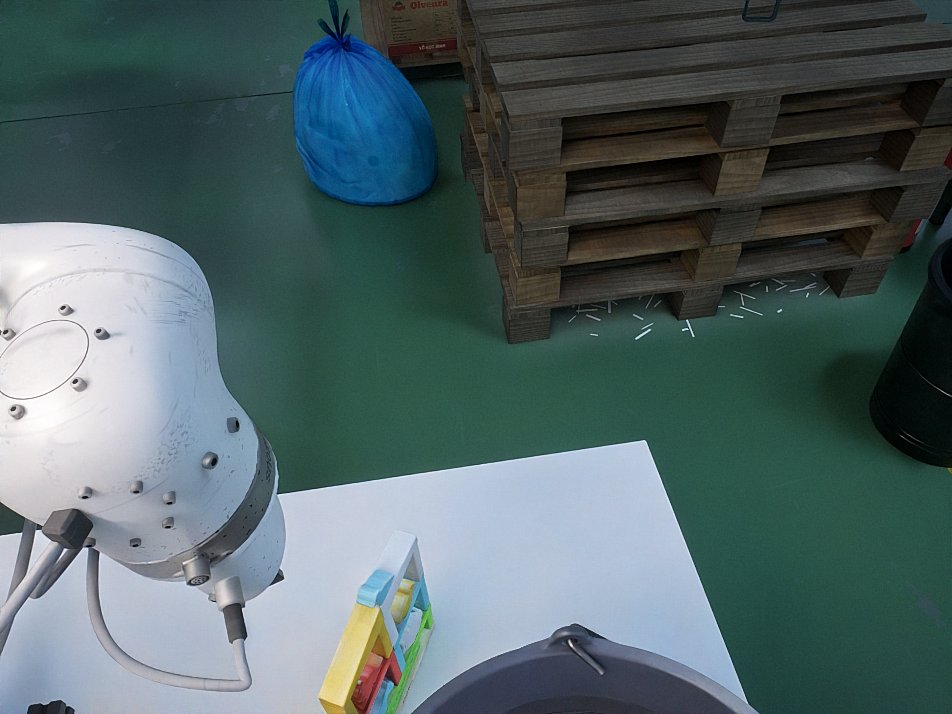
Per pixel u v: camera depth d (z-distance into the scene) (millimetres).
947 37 1680
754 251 2253
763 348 1978
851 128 1685
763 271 1982
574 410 1852
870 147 1879
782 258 2016
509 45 1715
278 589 763
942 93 1619
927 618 1467
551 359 1972
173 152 2735
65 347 229
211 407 258
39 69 3231
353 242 2339
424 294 2162
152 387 231
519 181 1622
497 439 1797
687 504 1659
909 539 1585
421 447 1787
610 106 1521
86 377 224
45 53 3339
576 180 1816
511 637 722
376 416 1856
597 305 2110
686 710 483
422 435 1812
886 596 1501
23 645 730
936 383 1559
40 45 3399
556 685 500
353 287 2192
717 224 1794
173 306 264
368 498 834
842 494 1665
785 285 2143
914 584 1516
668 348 1987
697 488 1687
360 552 789
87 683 703
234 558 299
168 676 283
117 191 2571
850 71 1583
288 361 1994
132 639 731
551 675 495
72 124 2896
